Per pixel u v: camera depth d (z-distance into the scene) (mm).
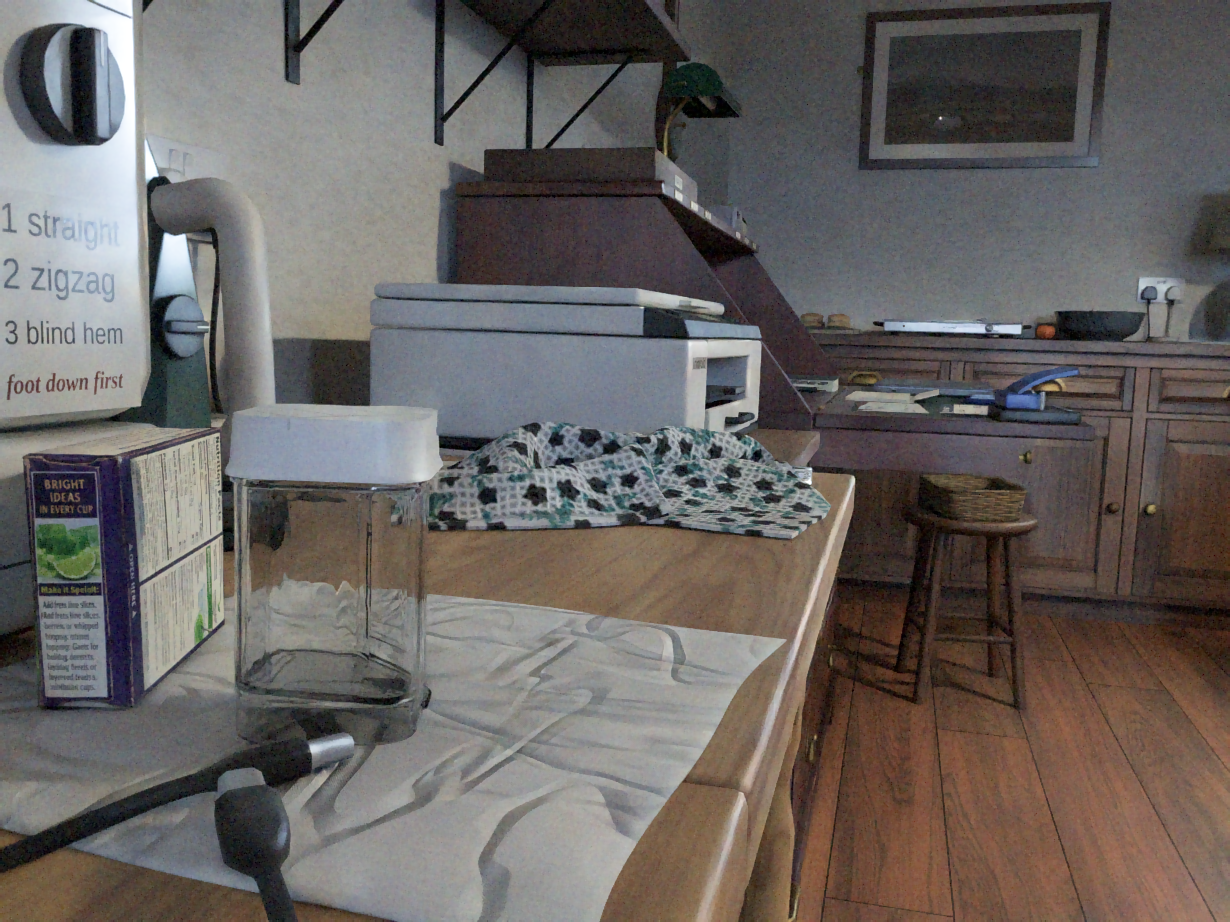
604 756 281
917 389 2031
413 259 1468
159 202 685
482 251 1542
